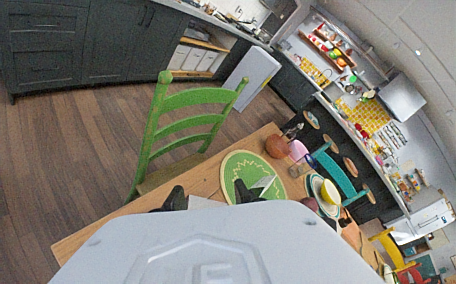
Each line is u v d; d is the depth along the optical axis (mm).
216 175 464
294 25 3905
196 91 501
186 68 1977
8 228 419
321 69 4092
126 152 1086
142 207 298
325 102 1996
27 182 586
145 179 630
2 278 290
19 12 428
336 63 3621
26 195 553
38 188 613
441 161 2752
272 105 3576
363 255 642
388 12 1619
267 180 511
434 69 1559
